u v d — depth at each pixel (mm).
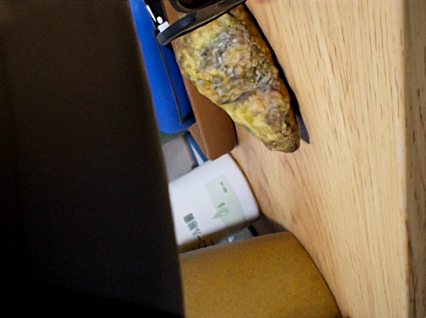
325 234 582
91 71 71
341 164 457
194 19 337
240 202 757
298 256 671
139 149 70
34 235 60
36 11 70
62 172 63
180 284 70
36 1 71
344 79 381
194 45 464
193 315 637
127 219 66
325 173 497
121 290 63
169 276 68
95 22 75
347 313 657
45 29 70
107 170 66
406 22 303
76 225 62
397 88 332
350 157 435
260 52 457
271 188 675
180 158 1059
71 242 62
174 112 649
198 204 746
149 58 593
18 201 60
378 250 479
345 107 400
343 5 336
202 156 924
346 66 370
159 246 68
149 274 66
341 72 380
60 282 60
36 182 62
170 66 605
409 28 306
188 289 649
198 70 472
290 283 658
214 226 758
